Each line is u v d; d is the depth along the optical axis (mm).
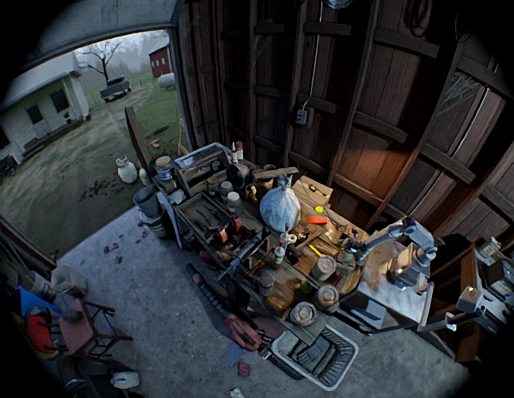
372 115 1155
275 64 1483
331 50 1061
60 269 1080
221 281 1422
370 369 921
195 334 1189
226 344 1154
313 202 1333
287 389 889
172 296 1410
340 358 1039
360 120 1217
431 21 445
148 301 1339
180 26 1199
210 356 1068
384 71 892
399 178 1169
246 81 1867
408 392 665
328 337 1125
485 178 616
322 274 829
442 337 851
